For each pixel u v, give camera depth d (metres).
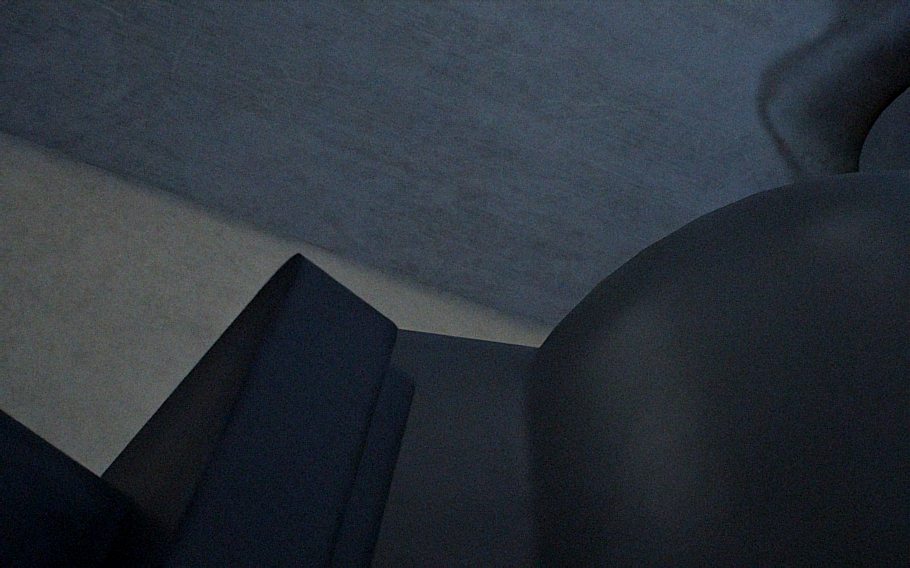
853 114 0.503
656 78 0.495
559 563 0.079
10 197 0.535
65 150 0.539
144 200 0.564
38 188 0.543
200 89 0.510
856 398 0.074
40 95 0.516
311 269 0.056
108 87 0.512
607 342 0.095
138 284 0.540
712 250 0.097
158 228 0.560
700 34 0.478
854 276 0.086
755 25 0.473
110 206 0.555
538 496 0.087
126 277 0.539
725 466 0.075
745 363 0.082
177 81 0.508
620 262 0.574
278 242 0.585
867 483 0.068
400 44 0.489
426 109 0.512
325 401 0.050
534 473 0.090
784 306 0.086
